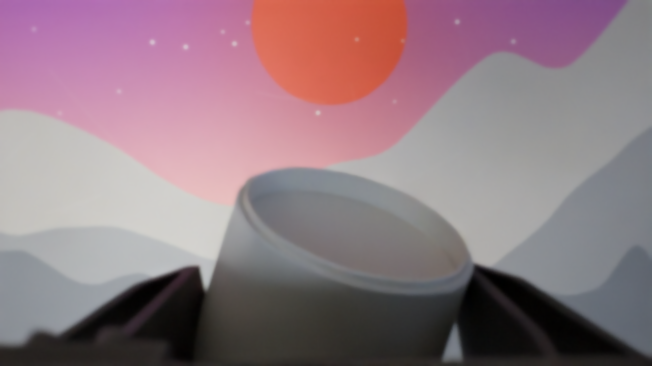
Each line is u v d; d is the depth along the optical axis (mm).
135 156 419
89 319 84
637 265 457
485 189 438
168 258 436
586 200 444
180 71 409
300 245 96
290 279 79
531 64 421
